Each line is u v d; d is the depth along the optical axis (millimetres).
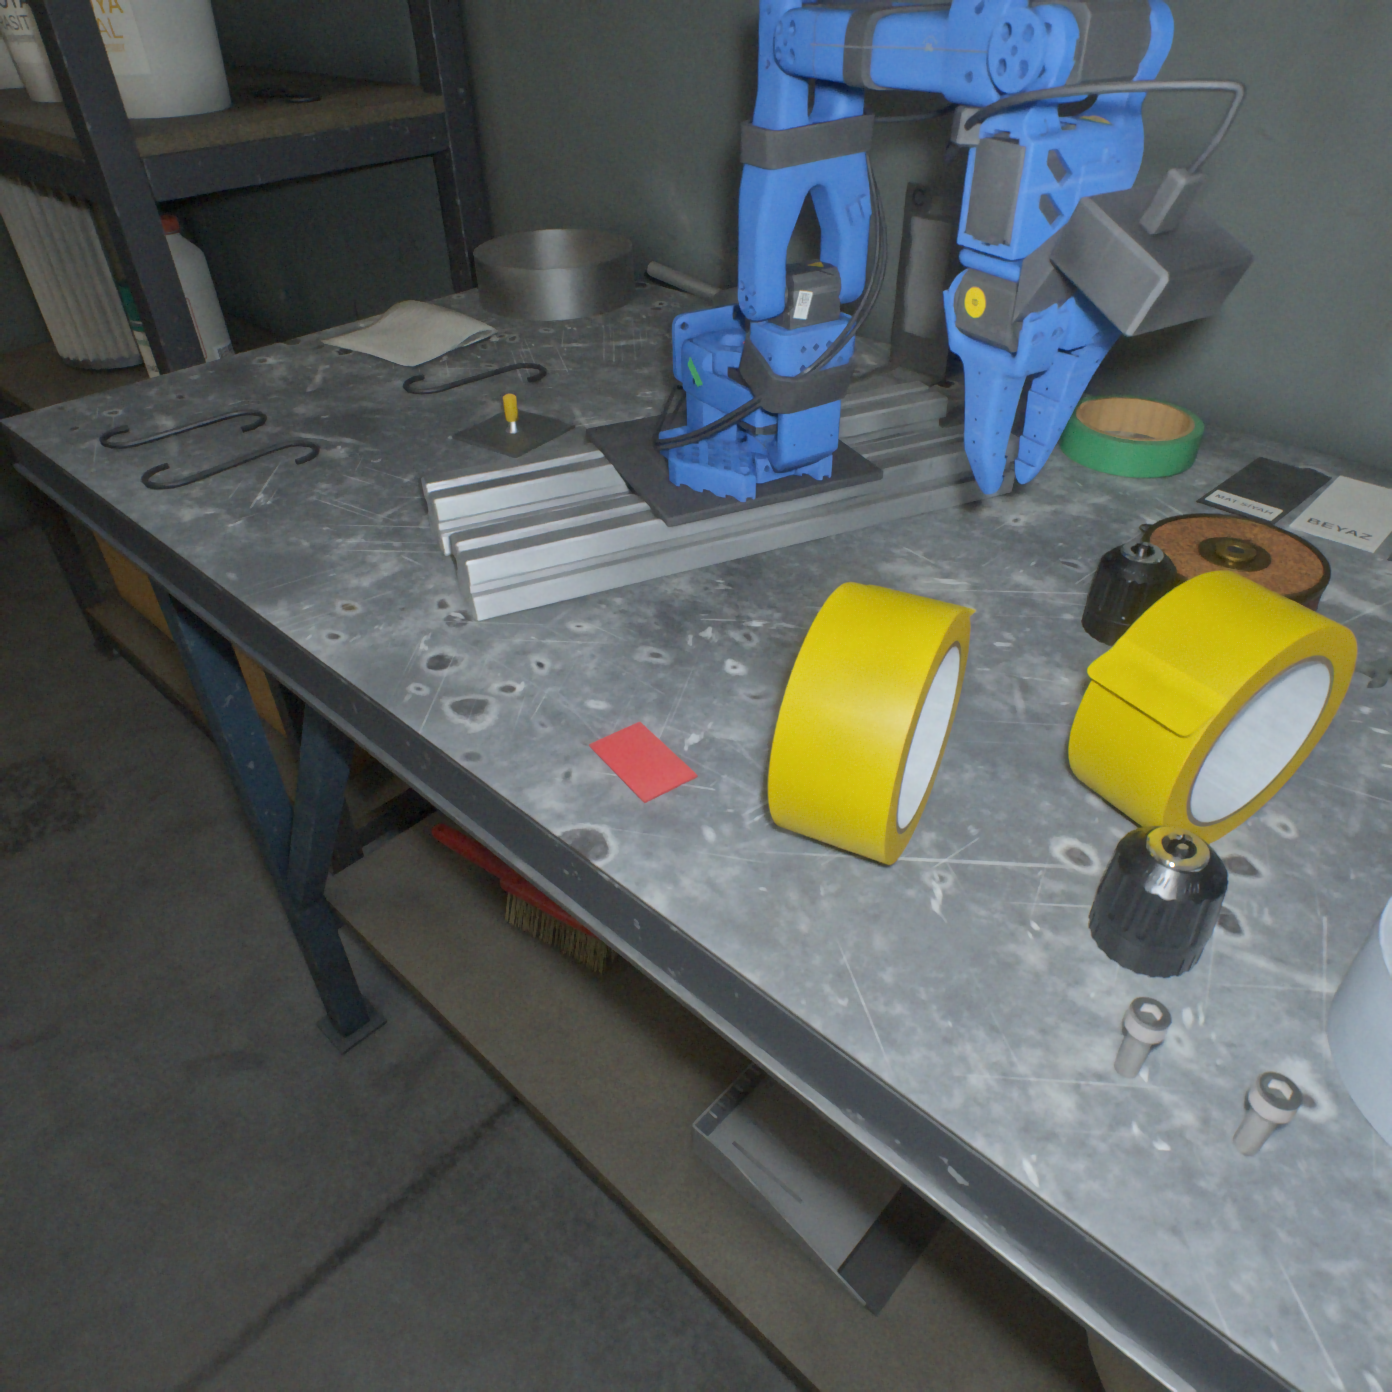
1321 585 544
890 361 898
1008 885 411
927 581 603
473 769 476
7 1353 1065
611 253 1122
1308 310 708
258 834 1130
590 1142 979
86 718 1939
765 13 444
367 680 535
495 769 476
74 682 2034
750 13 900
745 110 949
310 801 918
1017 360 376
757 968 381
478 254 1072
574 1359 1049
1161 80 278
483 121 1207
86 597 2027
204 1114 1278
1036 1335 837
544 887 469
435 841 1309
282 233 1670
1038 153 335
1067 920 396
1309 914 396
